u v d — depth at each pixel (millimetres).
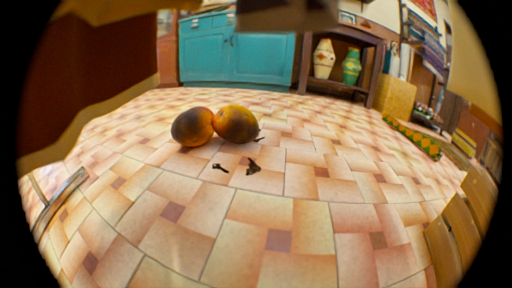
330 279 140
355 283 123
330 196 291
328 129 639
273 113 766
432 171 352
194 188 290
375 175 352
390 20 912
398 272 108
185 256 163
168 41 1214
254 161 392
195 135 379
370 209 250
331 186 318
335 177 347
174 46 1240
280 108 863
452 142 786
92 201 181
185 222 217
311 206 269
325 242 198
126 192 240
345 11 1066
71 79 56
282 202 278
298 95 1329
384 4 814
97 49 86
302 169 372
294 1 59
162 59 1330
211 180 317
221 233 210
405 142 600
